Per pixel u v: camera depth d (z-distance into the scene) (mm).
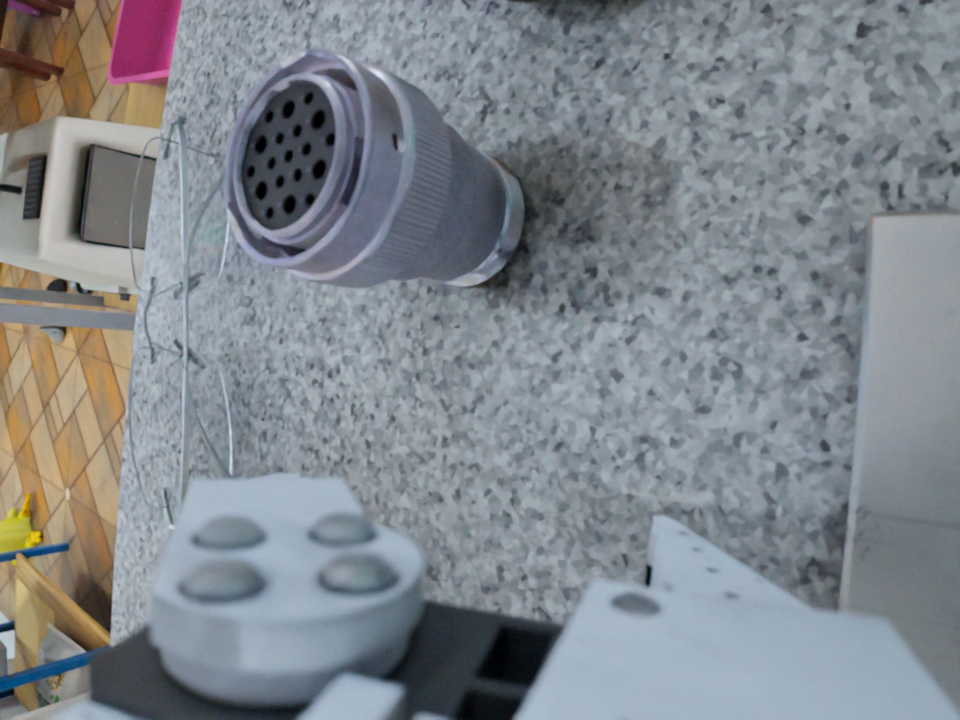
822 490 128
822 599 127
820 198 130
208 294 245
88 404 2066
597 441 156
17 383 2426
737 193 139
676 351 146
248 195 130
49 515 2232
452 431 180
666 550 94
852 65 126
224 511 61
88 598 2054
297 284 217
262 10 235
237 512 61
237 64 242
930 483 109
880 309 114
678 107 147
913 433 110
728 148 140
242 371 232
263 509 63
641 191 152
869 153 125
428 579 183
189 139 258
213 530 53
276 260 125
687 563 88
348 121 115
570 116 162
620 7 155
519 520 167
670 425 146
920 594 109
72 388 2138
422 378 186
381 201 118
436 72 187
